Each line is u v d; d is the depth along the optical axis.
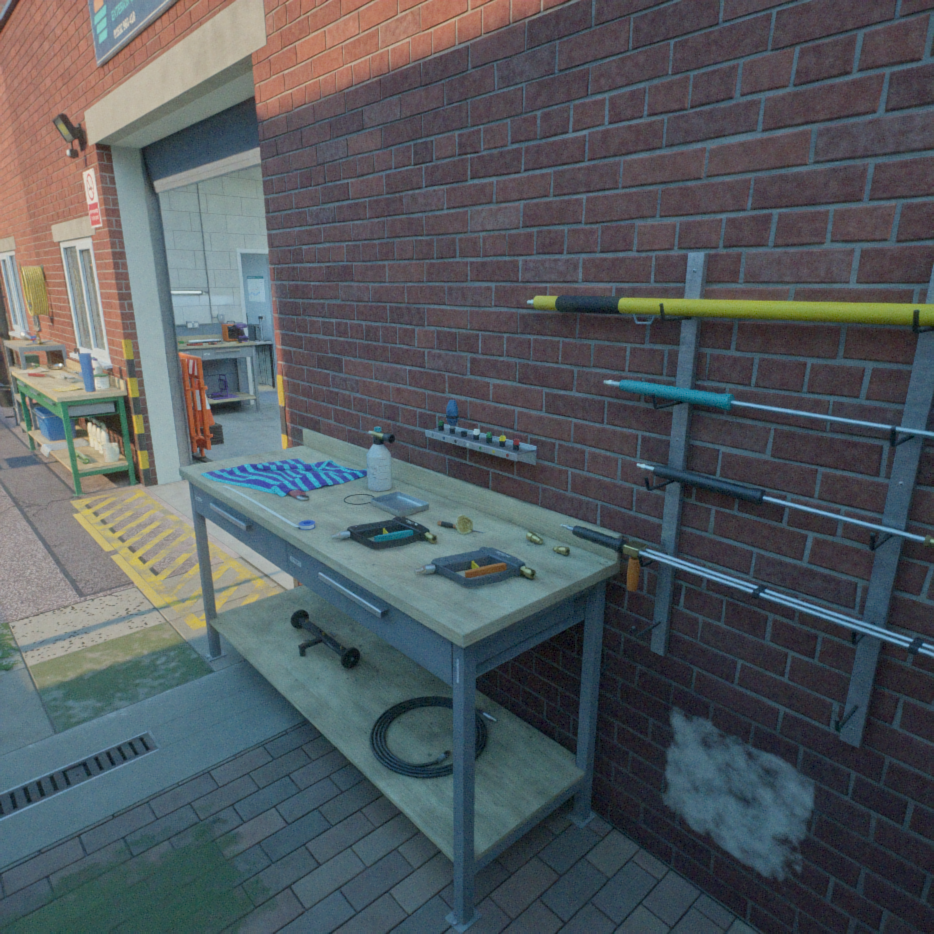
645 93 1.513
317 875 1.868
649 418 1.664
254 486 2.437
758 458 1.474
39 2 4.987
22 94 5.934
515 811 1.844
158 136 4.410
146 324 5.114
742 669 1.601
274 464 2.743
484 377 2.099
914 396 1.207
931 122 1.133
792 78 1.283
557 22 1.648
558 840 1.988
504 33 1.777
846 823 1.480
